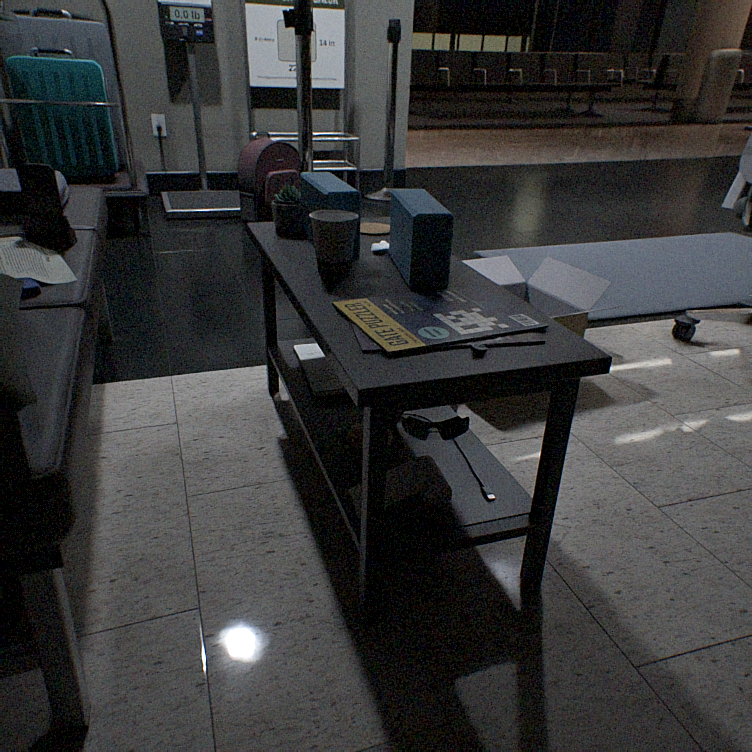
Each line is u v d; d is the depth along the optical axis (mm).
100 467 1399
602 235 3392
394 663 974
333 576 1127
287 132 3998
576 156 6090
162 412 1615
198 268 2678
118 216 3423
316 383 1450
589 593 1114
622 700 936
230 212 3461
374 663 972
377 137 4190
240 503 1300
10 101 2718
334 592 1094
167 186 3897
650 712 922
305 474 1396
